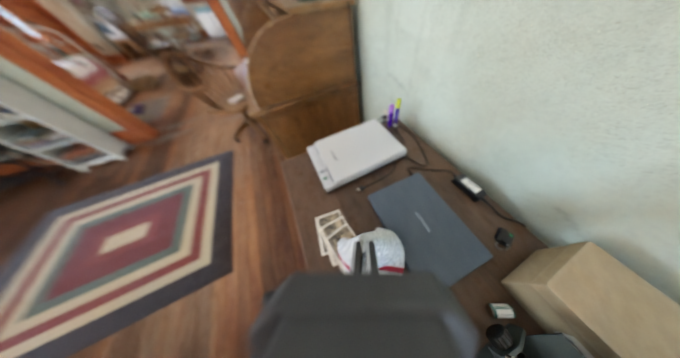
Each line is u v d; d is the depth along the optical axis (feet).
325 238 1.532
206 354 2.780
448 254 1.330
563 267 0.961
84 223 4.487
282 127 3.456
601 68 0.878
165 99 8.988
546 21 0.978
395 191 1.724
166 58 4.214
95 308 3.268
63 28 11.580
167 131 7.061
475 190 1.647
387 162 1.983
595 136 0.992
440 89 1.848
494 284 1.247
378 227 1.546
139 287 3.448
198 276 3.507
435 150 2.149
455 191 1.758
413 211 1.575
